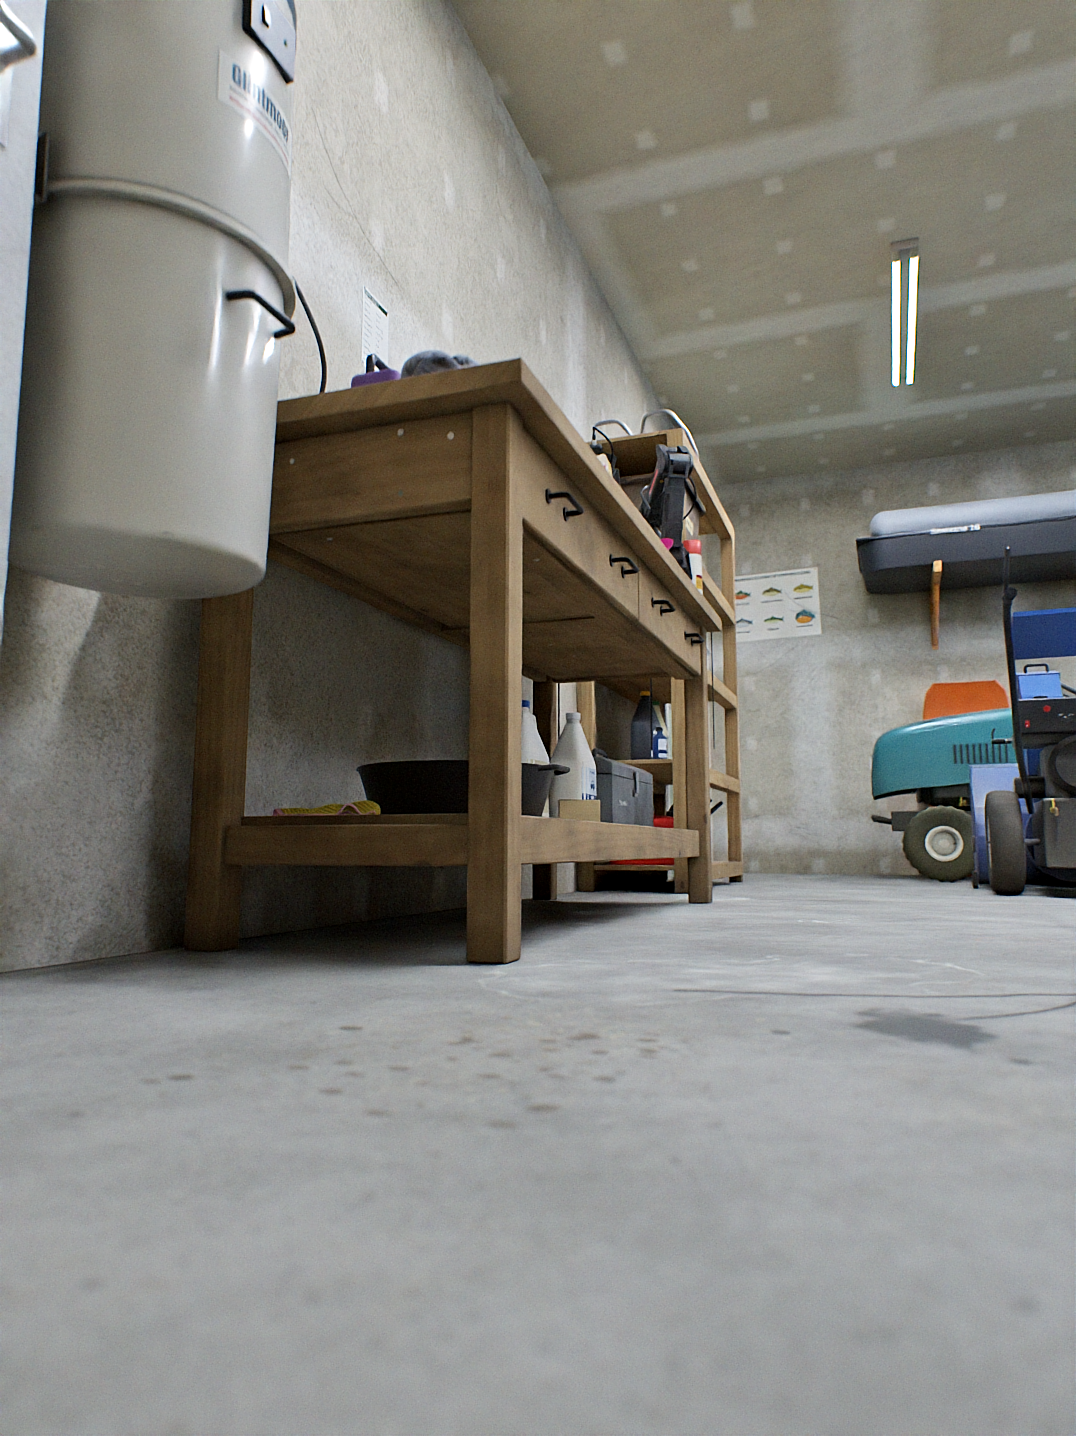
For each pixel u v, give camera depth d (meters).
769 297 4.517
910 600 6.301
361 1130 0.583
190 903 1.595
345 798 2.176
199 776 1.622
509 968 1.358
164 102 1.209
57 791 1.430
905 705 6.228
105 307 1.166
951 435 6.027
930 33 3.072
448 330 2.824
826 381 5.327
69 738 1.455
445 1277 0.384
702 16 3.005
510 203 3.367
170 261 1.194
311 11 2.199
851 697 6.347
